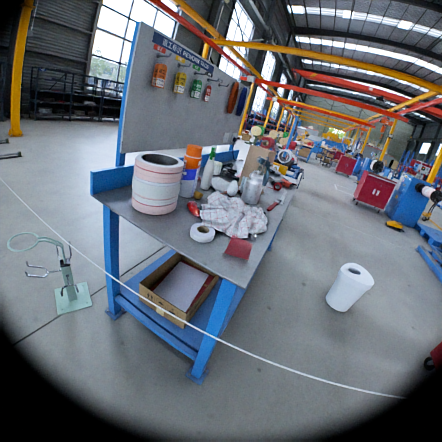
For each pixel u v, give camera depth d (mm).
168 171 673
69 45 5317
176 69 890
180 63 896
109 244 808
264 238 762
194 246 614
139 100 775
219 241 673
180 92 919
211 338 667
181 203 858
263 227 779
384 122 8166
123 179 839
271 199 1190
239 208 862
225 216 755
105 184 759
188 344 819
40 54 4643
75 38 5393
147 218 685
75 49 5549
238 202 884
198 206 874
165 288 1041
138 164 658
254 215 780
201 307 1029
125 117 746
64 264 867
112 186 796
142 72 733
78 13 5051
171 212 767
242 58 9355
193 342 829
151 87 804
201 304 1041
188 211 810
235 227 729
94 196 715
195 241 639
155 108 871
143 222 657
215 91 1262
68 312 882
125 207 709
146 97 801
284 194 1342
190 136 1201
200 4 9678
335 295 1409
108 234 794
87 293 1035
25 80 4580
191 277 1170
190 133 1189
